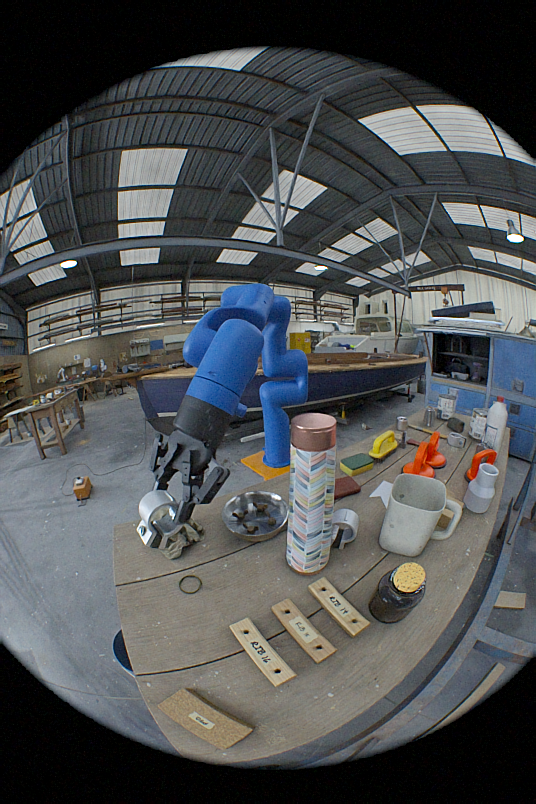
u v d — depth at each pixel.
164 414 2.390
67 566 0.802
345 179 3.757
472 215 3.090
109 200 2.824
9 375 3.837
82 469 2.070
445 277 8.818
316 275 10.819
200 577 0.328
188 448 0.290
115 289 7.308
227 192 3.806
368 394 3.138
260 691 0.121
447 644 0.376
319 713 0.075
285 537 0.434
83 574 0.805
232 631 0.225
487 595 0.395
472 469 0.491
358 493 0.558
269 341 0.716
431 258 7.873
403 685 0.264
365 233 6.648
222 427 0.295
